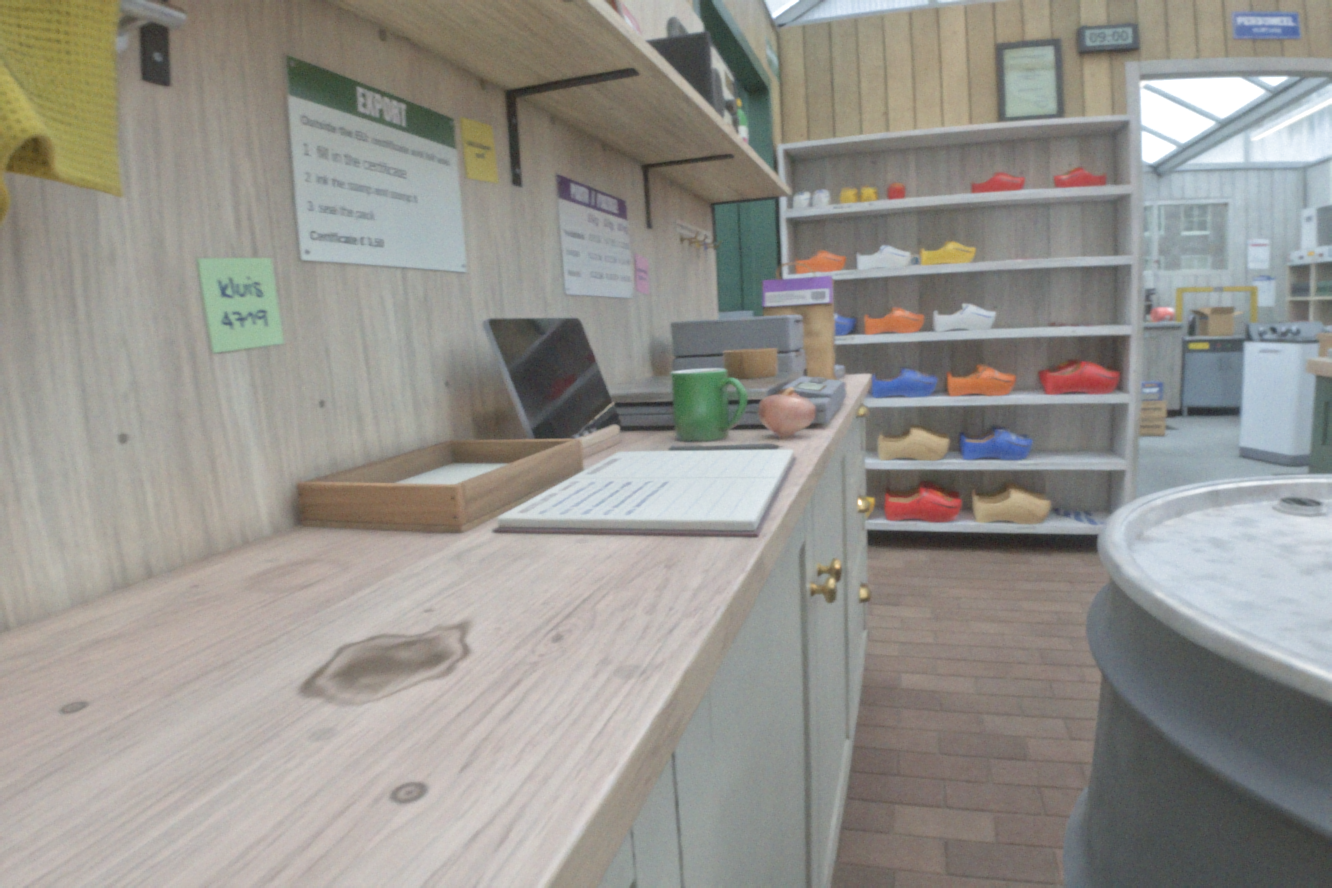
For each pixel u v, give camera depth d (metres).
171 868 0.203
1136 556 0.607
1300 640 0.425
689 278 1.812
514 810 0.236
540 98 1.022
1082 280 3.043
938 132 2.878
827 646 1.160
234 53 0.558
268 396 0.609
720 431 0.984
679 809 0.387
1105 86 2.887
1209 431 5.726
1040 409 3.183
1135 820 0.492
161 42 0.488
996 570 2.925
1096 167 2.939
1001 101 3.001
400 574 0.488
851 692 1.544
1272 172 6.295
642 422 1.110
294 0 0.615
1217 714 0.408
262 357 0.603
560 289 1.140
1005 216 3.082
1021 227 3.072
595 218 1.262
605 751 0.269
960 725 1.829
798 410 0.941
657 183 1.583
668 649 0.353
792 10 3.216
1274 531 0.639
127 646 0.376
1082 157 2.948
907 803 1.540
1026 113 2.991
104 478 0.467
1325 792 0.335
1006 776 1.600
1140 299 3.000
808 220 3.316
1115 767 0.531
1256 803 0.370
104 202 0.461
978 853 1.363
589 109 1.092
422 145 0.804
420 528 0.595
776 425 0.954
